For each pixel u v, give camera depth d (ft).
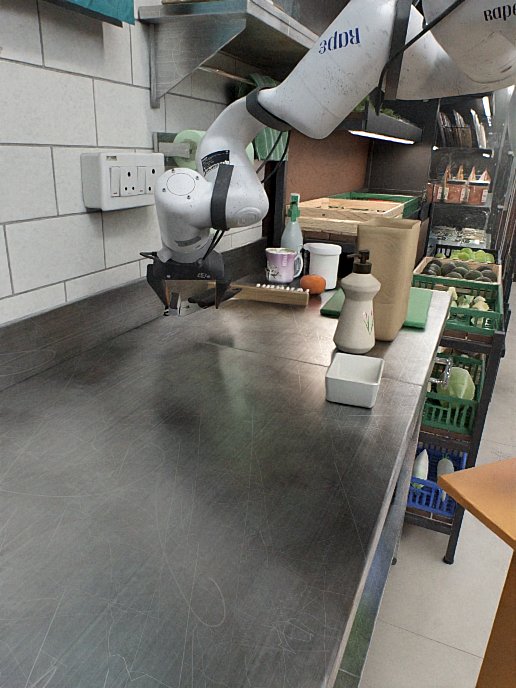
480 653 4.423
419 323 3.434
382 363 2.499
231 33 2.763
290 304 3.856
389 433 2.132
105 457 1.886
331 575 1.405
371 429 2.157
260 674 1.132
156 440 2.009
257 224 4.823
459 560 5.434
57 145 2.475
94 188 2.640
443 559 5.431
